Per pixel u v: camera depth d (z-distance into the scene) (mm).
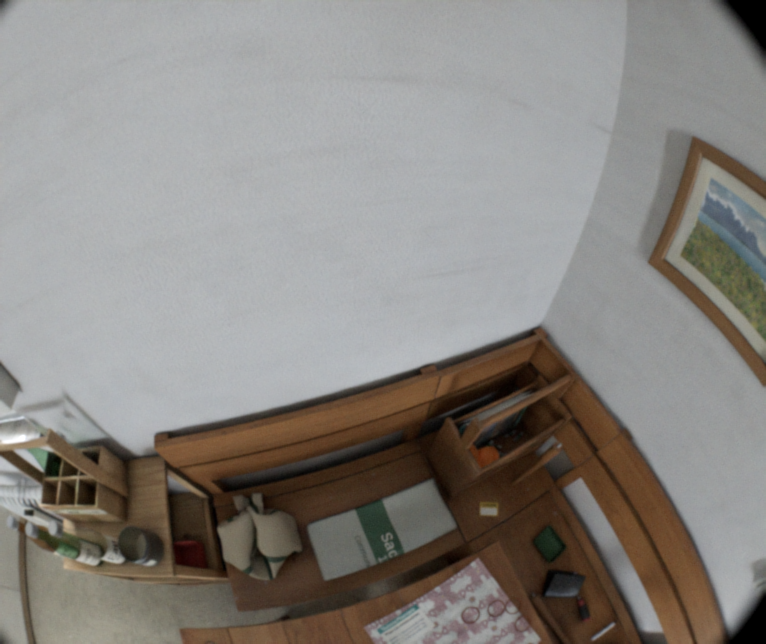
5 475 458
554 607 514
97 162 237
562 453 883
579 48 302
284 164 353
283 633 373
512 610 391
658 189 405
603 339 679
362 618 413
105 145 230
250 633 360
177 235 356
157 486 591
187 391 558
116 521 484
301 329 561
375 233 478
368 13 237
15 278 246
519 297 763
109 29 129
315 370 656
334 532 777
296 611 841
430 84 330
